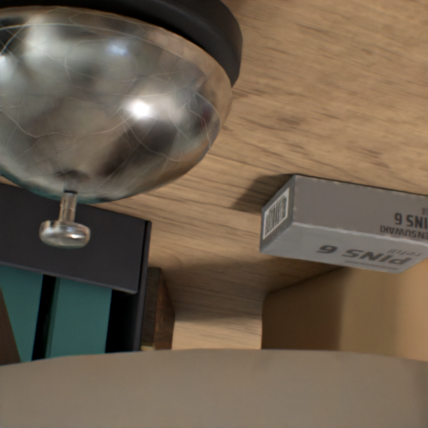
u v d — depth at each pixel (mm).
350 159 368
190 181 404
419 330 453
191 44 251
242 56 299
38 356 431
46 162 254
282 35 285
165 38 245
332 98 321
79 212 438
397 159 364
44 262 425
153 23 250
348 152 362
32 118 245
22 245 421
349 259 416
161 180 272
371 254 407
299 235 391
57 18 238
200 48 253
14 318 420
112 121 245
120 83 241
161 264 525
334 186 387
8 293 421
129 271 444
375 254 407
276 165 379
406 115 328
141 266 449
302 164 376
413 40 281
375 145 354
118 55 240
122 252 445
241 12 275
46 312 435
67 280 435
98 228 441
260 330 657
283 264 506
